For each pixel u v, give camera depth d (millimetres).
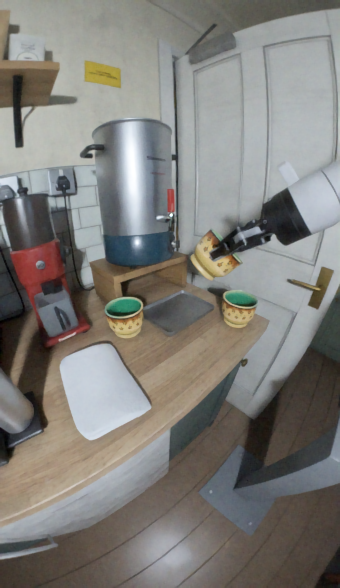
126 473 304
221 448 870
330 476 216
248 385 950
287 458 412
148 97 477
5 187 337
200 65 371
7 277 486
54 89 292
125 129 306
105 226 473
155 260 506
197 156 640
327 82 173
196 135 587
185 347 418
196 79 430
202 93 459
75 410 253
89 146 316
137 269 507
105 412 255
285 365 708
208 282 913
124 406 266
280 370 737
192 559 364
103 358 357
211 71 374
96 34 214
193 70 401
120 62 332
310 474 263
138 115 504
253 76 298
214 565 325
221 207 686
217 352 399
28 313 561
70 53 231
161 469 549
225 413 1071
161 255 510
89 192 553
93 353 367
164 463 511
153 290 673
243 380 969
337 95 181
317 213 150
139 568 330
